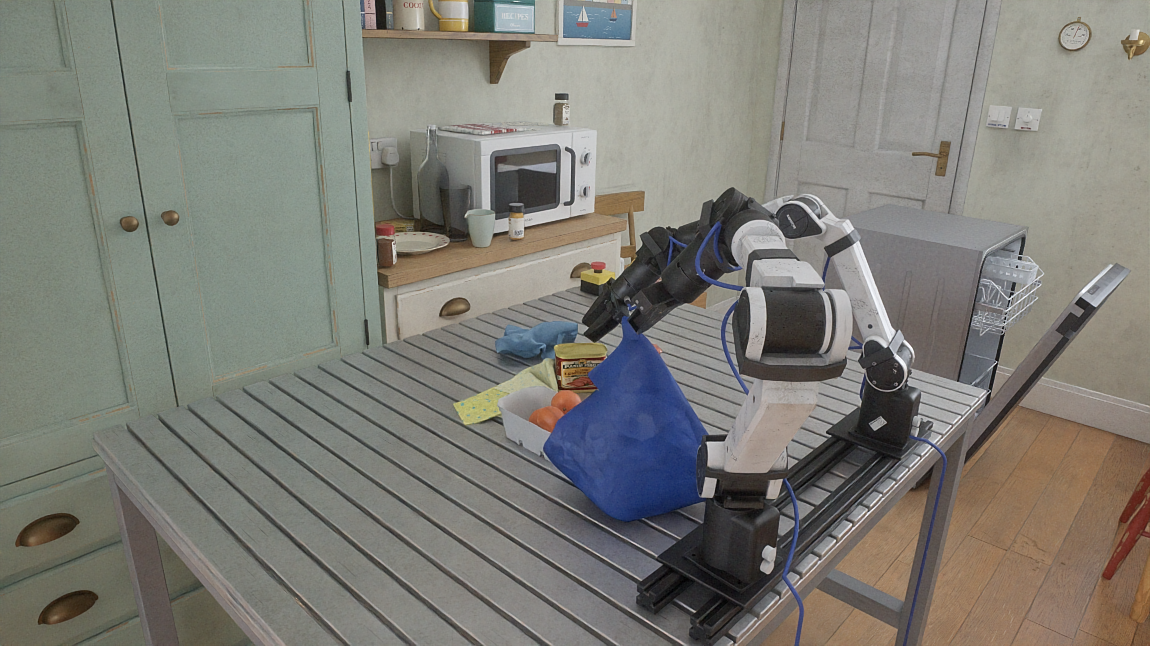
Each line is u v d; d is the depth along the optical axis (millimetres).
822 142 3640
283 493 1131
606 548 1027
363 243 1725
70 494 1376
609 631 881
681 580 935
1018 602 2091
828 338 674
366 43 2180
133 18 1276
